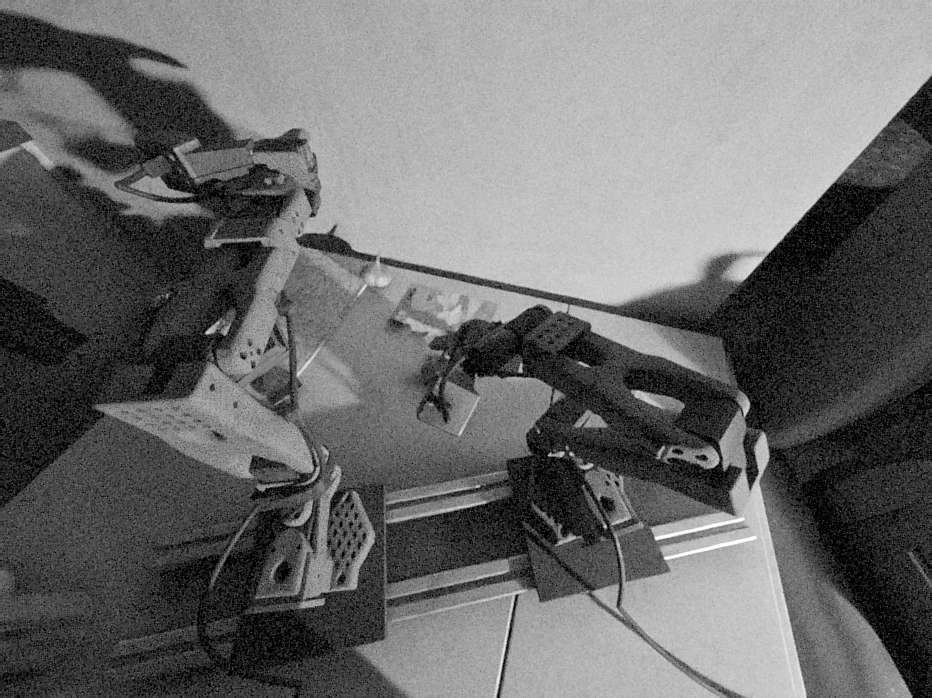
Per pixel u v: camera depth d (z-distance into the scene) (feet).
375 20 1.249
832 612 1.459
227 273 0.712
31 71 1.975
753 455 0.578
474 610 1.054
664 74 1.113
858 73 0.979
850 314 1.512
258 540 1.076
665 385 0.666
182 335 0.604
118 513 1.238
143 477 1.320
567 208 1.586
